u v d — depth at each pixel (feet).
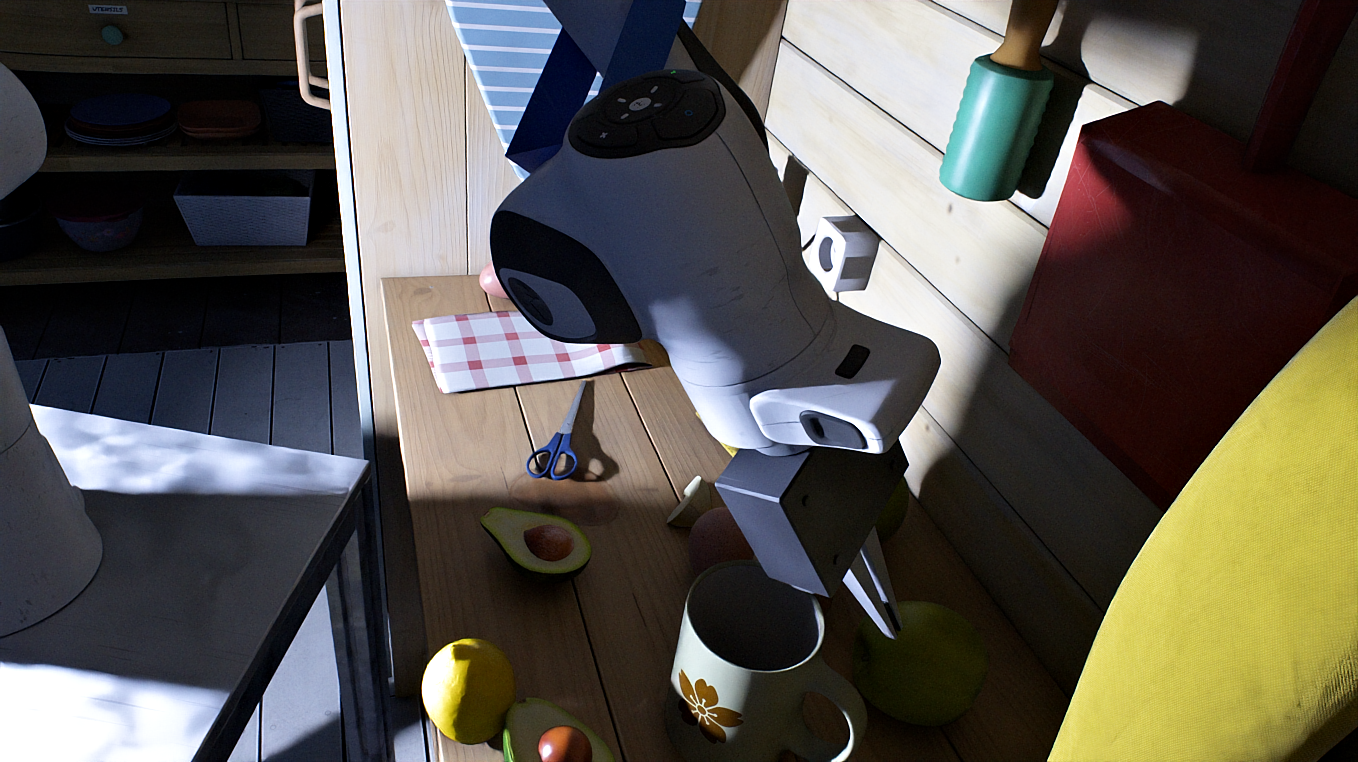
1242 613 1.135
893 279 3.065
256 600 2.302
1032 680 2.460
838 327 1.460
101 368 7.470
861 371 1.388
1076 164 1.981
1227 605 1.151
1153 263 1.824
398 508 4.503
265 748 4.983
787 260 1.325
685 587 2.559
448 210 3.668
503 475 2.840
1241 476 1.152
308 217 8.207
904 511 2.694
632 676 2.292
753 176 1.252
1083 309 2.045
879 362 1.394
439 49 3.298
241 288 8.750
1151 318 1.856
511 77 3.313
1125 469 1.999
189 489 2.583
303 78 4.195
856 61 3.184
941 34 2.727
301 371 7.812
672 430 3.148
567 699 2.213
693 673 1.974
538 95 1.641
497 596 2.443
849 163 3.275
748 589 2.175
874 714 2.300
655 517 2.775
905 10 2.888
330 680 5.396
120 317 8.090
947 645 2.140
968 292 2.698
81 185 7.922
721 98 1.244
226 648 2.174
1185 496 1.233
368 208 3.558
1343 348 1.069
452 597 2.421
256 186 8.684
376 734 3.397
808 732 2.103
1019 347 2.279
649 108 1.245
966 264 2.697
